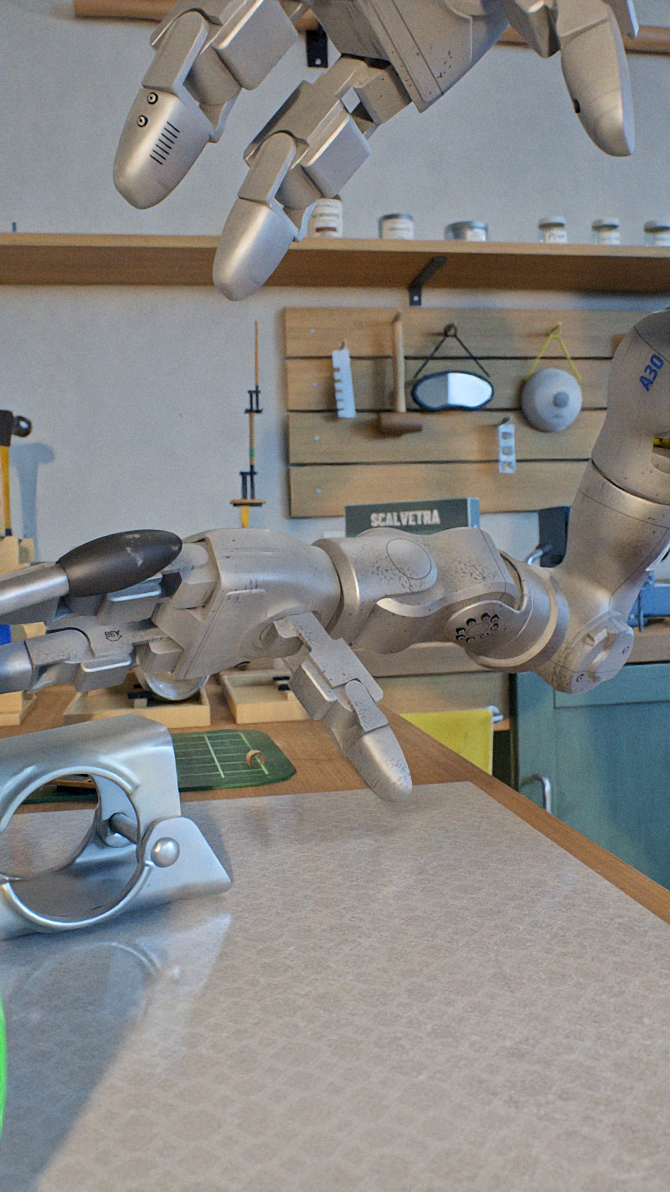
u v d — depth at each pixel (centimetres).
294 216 36.6
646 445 55.4
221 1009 26.9
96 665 44.8
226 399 176.9
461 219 183.0
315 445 177.9
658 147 189.1
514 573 56.3
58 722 79.2
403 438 180.6
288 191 35.6
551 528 157.6
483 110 183.0
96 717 73.7
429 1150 20.2
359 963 29.7
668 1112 21.2
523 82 184.1
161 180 30.6
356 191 179.5
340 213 163.8
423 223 181.8
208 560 43.4
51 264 159.4
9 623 39.5
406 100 35.3
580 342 185.7
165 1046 25.0
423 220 181.8
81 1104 22.3
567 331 185.2
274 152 34.8
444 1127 21.0
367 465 181.7
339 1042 24.9
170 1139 20.9
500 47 183.1
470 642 54.2
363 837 43.1
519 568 55.3
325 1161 19.9
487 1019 25.8
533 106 184.6
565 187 186.2
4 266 159.4
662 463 56.4
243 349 177.1
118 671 45.7
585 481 59.7
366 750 44.4
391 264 166.4
